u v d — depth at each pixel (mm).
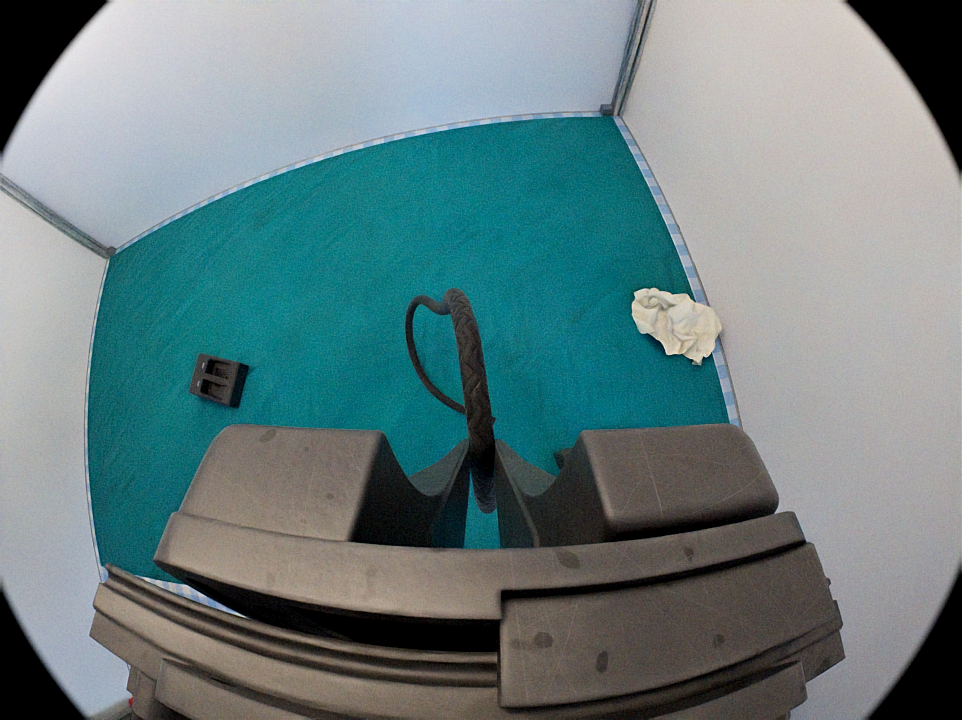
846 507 224
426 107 501
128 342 492
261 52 320
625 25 358
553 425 427
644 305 441
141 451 445
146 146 373
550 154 517
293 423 443
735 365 413
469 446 134
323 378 454
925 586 101
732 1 186
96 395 474
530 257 476
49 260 375
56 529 328
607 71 452
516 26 368
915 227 119
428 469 94
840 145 166
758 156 275
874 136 126
